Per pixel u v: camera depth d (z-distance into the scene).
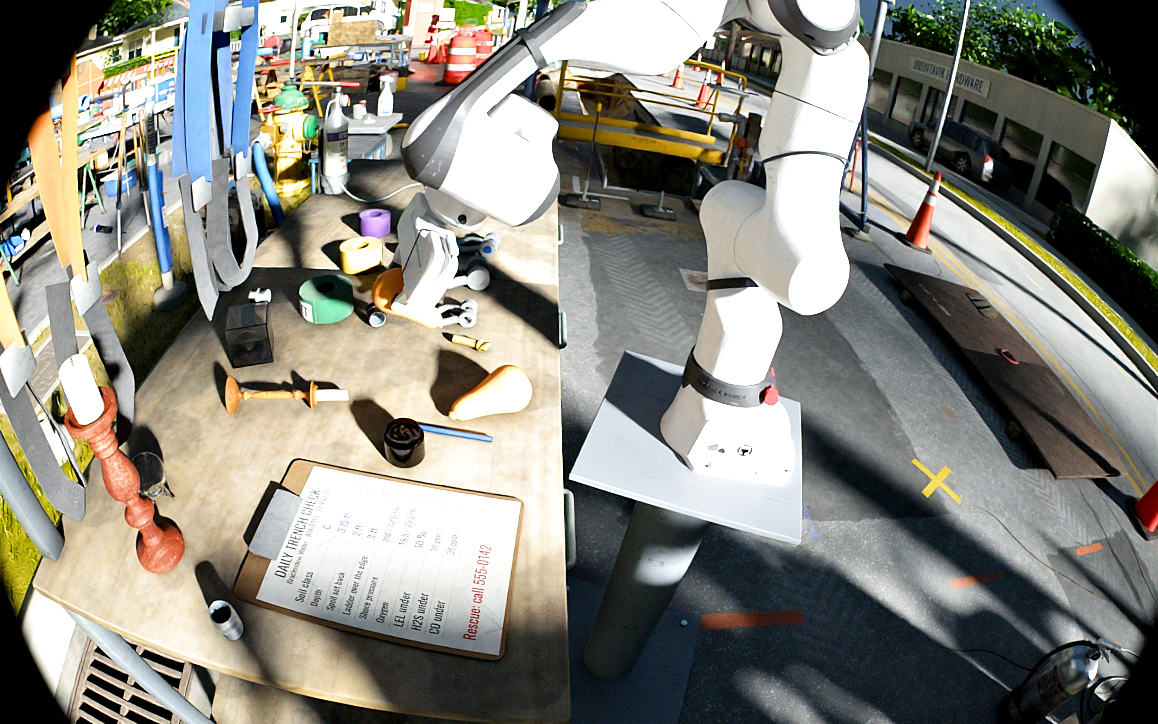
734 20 0.557
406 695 0.472
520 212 0.589
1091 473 2.237
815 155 0.564
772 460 0.820
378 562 0.587
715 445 0.815
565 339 1.189
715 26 0.485
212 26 0.514
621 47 0.478
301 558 0.566
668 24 0.462
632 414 0.902
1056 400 2.855
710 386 0.773
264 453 0.680
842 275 0.593
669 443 0.856
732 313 0.724
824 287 0.590
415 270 0.678
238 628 0.464
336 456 0.704
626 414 0.900
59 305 0.419
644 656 1.409
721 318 0.728
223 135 0.805
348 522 0.621
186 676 1.051
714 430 0.799
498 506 0.684
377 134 3.051
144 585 0.470
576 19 0.460
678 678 1.363
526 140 0.591
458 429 0.786
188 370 0.777
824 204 0.587
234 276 0.900
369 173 1.624
